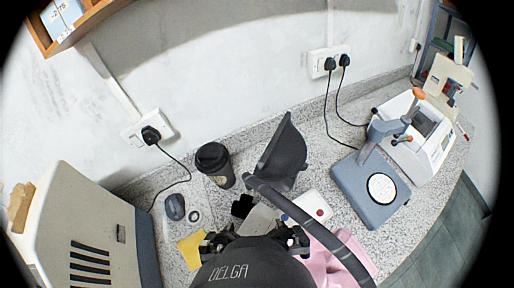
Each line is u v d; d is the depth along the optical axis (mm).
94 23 156
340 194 415
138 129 368
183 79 360
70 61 194
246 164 556
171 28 264
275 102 522
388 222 319
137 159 467
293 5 302
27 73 129
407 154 345
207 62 353
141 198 557
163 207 514
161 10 227
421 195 317
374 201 327
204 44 318
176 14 246
